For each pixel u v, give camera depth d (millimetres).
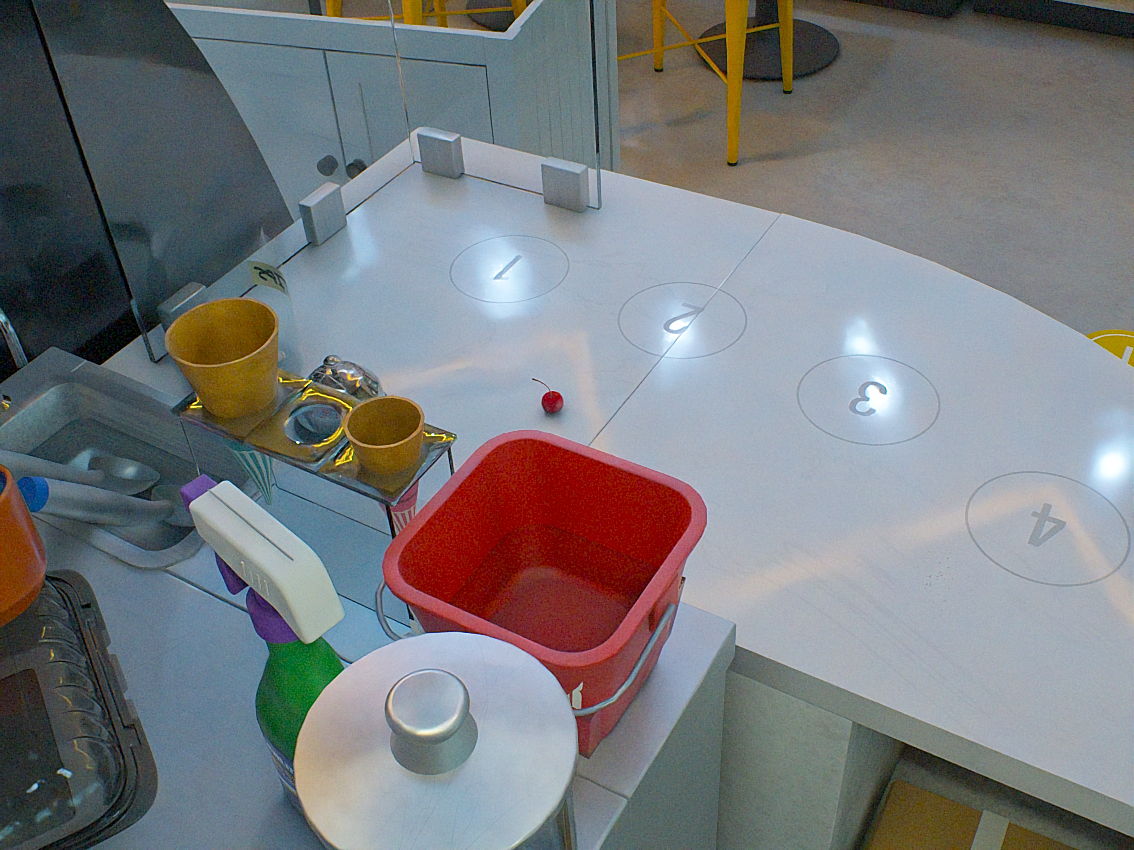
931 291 1137
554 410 1027
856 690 806
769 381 1052
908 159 2986
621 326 1123
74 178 1060
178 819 705
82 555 871
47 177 1035
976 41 3469
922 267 1167
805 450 984
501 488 770
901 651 828
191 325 787
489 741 327
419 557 711
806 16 3658
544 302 1158
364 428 750
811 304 1132
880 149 3031
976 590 864
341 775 323
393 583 674
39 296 1066
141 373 1111
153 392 1008
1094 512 914
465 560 753
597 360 1087
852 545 904
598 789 705
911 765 1180
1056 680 802
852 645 834
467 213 1288
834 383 1045
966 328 1092
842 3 3718
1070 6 3468
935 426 997
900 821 1082
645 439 1005
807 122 3156
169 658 795
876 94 3254
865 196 2868
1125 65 3311
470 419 1036
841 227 2773
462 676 345
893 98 3232
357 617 813
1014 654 820
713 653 774
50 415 1022
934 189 2875
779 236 1221
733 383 1052
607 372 1073
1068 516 913
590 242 1232
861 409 1018
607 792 703
